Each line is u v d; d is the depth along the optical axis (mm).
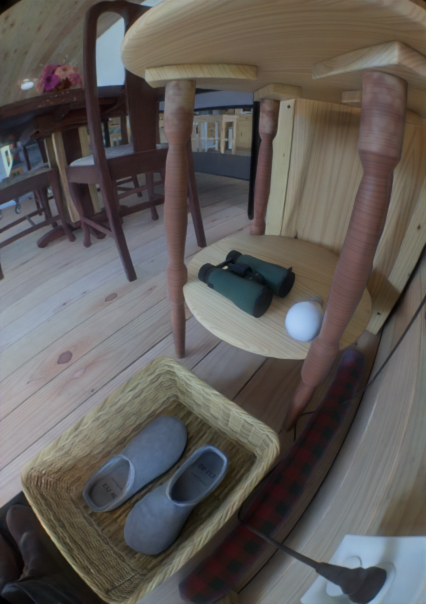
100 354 616
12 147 4718
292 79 247
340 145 456
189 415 492
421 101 159
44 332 666
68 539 190
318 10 59
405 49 63
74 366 578
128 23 323
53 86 639
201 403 440
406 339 392
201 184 2026
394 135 127
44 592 89
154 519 277
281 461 396
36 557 154
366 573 51
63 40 1226
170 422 433
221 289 394
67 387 526
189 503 296
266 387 553
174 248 390
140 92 558
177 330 530
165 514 282
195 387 413
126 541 251
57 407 479
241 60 183
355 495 215
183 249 402
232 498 295
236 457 421
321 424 424
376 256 556
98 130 543
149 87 563
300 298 419
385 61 80
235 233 1188
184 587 197
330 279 467
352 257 208
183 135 269
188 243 1102
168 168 303
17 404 463
